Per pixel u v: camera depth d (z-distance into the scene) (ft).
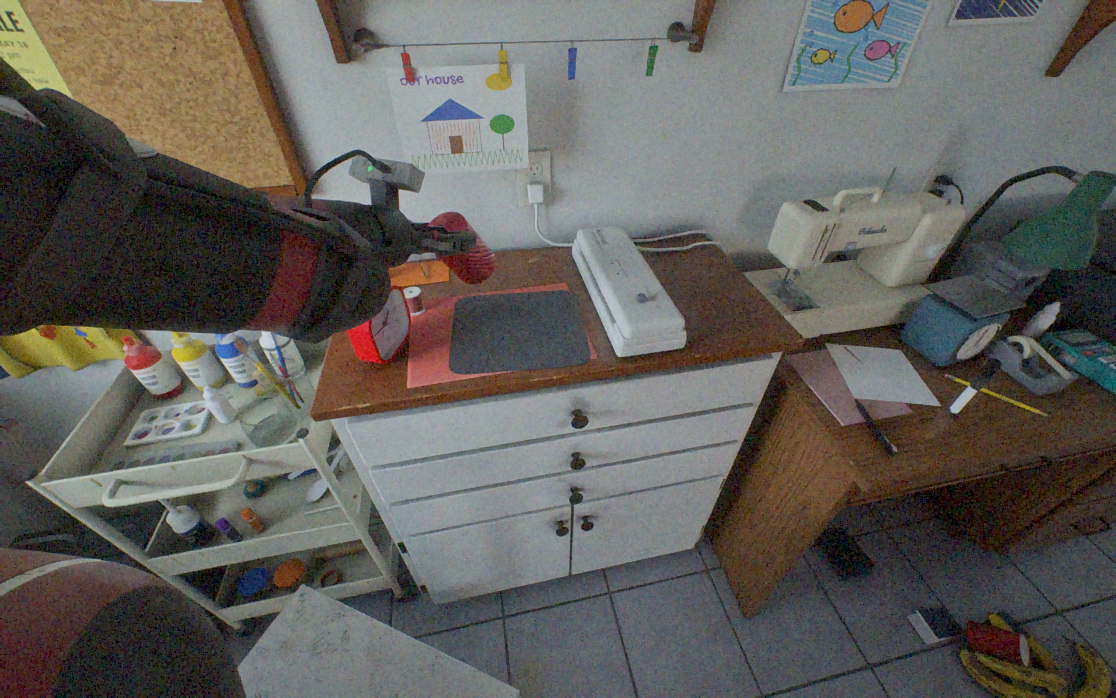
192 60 2.267
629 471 3.140
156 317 0.700
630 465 3.091
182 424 2.899
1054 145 3.808
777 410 3.192
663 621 4.062
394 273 3.038
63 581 0.862
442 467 2.666
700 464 3.284
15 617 0.783
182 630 0.869
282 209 0.883
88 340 3.099
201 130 2.463
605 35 2.604
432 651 1.794
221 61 2.292
